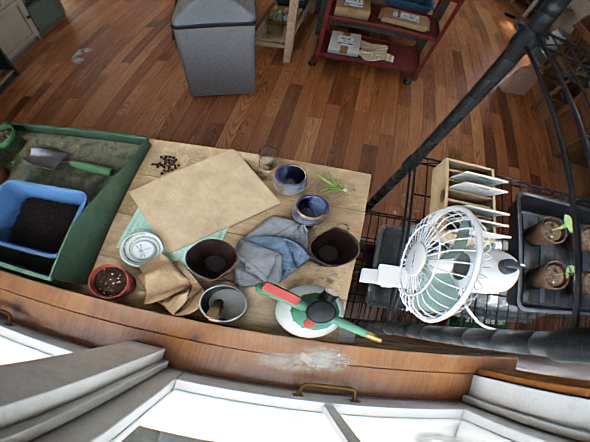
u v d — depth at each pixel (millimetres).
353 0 1572
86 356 365
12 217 672
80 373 289
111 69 1906
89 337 561
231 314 673
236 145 1742
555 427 315
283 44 1857
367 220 1645
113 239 713
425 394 573
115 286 618
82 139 798
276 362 579
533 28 279
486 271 367
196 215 745
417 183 1752
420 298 406
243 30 1344
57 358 315
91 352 394
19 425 156
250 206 766
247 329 603
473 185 526
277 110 1854
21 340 481
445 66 2174
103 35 2052
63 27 2098
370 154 1793
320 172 820
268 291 493
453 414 500
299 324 510
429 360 601
